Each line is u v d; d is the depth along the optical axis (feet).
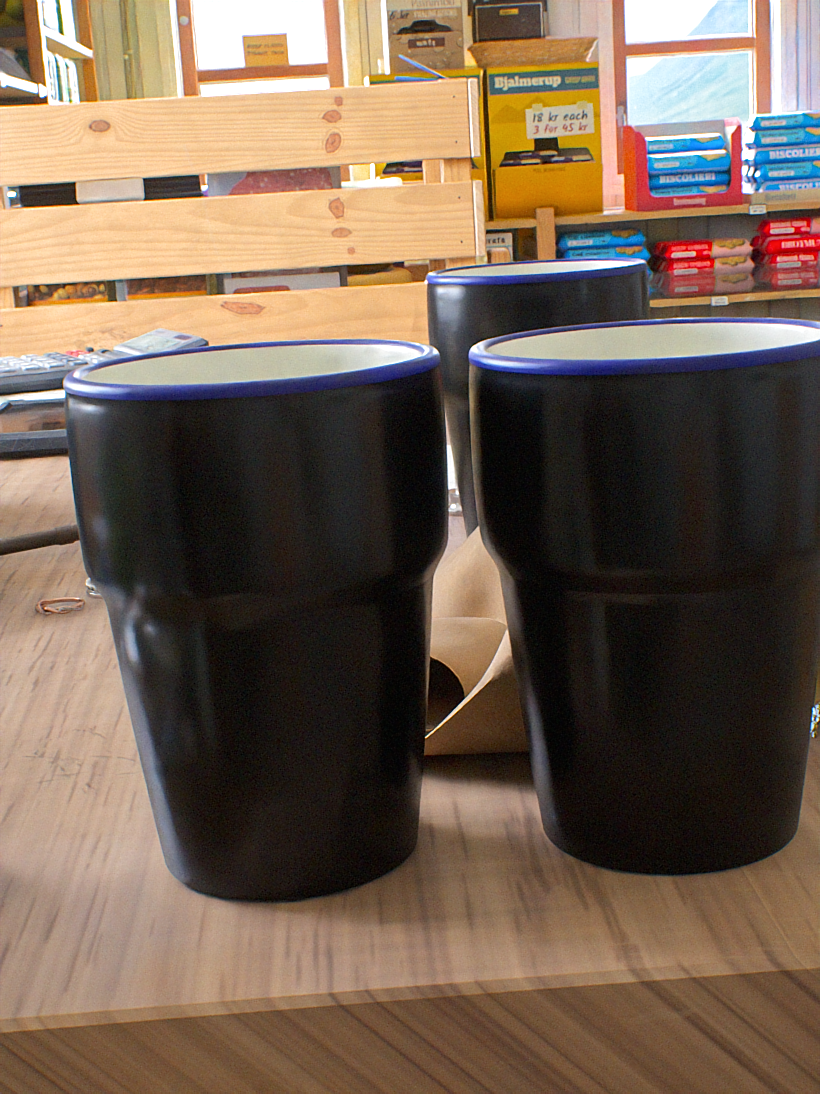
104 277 4.987
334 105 4.911
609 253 14.315
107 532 1.290
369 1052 1.209
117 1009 1.200
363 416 1.252
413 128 4.936
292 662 1.285
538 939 1.266
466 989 1.205
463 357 2.240
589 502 1.264
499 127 14.048
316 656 1.289
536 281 2.175
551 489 1.279
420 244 5.009
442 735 1.582
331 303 5.035
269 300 5.024
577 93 14.010
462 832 1.475
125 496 1.265
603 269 2.197
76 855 1.479
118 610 1.330
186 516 1.244
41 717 1.868
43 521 2.956
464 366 2.243
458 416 2.299
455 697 1.773
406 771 1.379
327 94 4.904
